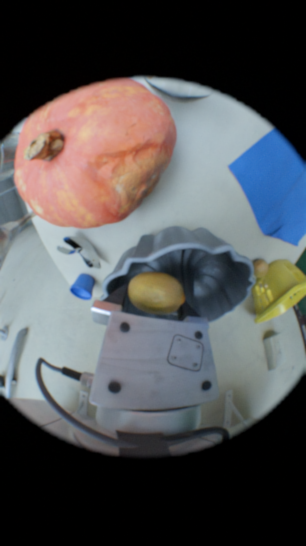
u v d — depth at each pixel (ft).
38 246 2.127
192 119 0.205
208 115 0.167
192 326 0.241
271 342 0.607
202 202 0.495
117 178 0.214
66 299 1.223
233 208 0.482
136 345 0.186
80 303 1.197
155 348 0.187
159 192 0.486
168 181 0.444
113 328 0.203
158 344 0.195
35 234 2.678
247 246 0.638
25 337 0.796
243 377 0.541
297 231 0.412
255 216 0.474
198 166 0.371
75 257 0.819
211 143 0.275
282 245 0.558
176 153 0.344
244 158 0.272
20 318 0.947
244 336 0.837
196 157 0.342
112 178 0.211
